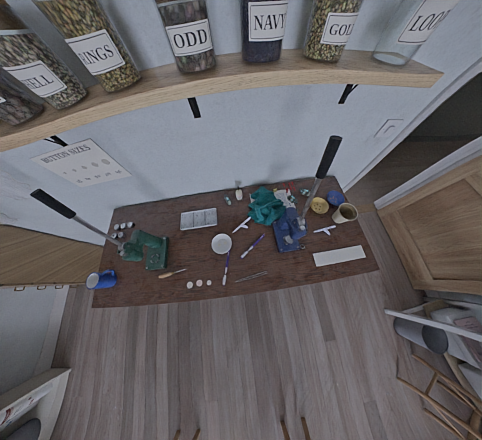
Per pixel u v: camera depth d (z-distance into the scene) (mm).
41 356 1078
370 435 829
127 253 455
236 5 201
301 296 1295
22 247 779
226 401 997
